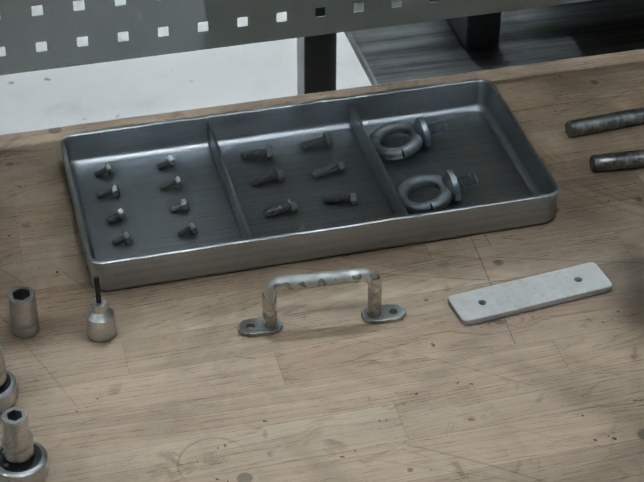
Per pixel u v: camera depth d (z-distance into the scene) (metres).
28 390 1.304
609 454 1.249
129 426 1.271
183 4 1.531
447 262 1.436
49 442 1.257
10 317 1.375
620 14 2.104
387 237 1.440
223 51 3.384
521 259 1.440
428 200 1.502
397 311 1.377
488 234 1.468
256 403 1.293
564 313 1.381
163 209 1.490
